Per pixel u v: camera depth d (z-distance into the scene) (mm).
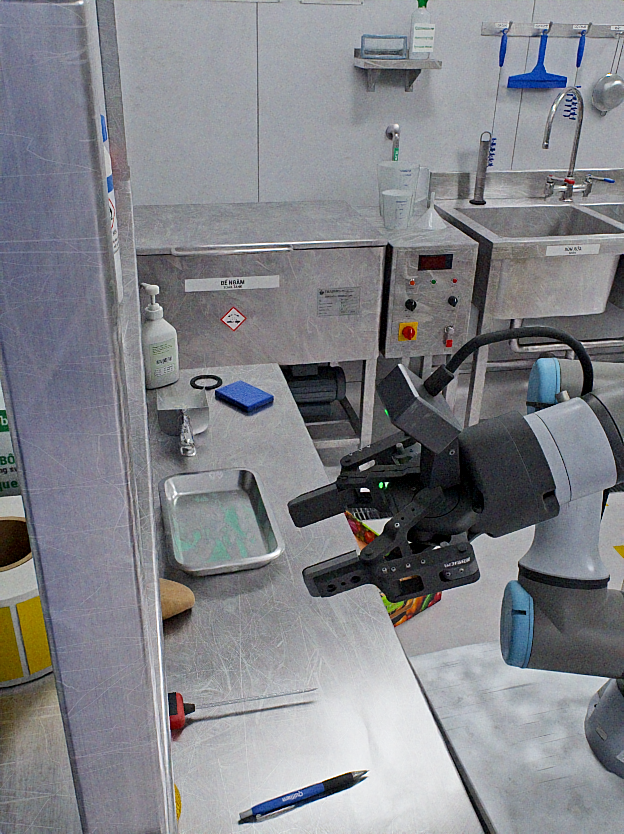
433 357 3485
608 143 3191
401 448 555
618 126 3166
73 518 215
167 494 1192
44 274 182
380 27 2797
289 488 1249
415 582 476
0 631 355
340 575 480
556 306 2816
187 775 783
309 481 1269
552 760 847
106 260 184
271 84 2807
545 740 870
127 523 219
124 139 1373
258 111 2841
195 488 1228
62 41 161
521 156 3136
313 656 929
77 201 176
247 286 2470
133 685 248
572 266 2748
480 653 985
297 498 545
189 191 2919
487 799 804
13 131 167
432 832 735
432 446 467
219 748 812
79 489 211
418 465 520
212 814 746
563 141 3145
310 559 1091
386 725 843
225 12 2668
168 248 2357
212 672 904
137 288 887
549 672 960
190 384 1577
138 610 235
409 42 2775
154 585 439
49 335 189
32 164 171
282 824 739
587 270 2769
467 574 463
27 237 177
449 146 3054
